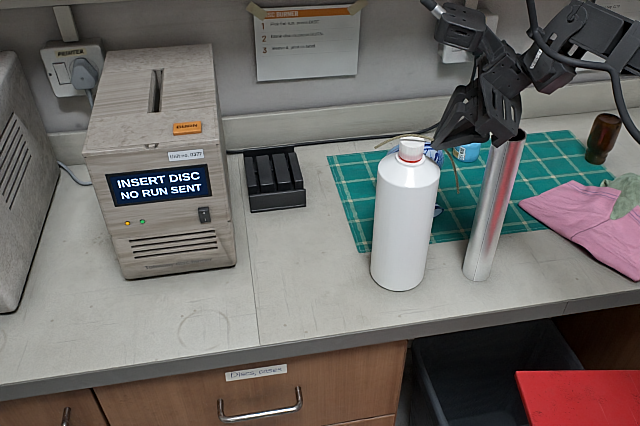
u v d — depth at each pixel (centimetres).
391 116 114.8
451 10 59.1
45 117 103.5
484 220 78.0
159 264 83.8
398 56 108.4
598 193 97.9
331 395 90.8
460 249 90.7
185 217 78.9
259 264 88.3
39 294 83.8
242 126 110.1
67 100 102.2
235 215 97.4
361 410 95.5
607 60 52.4
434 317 80.1
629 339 137.8
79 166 108.7
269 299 82.8
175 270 85.1
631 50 51.3
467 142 66.5
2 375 73.2
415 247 78.0
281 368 83.6
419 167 71.7
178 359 75.0
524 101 118.3
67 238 93.1
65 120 104.6
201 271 87.2
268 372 83.7
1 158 80.4
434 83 113.6
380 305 81.9
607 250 87.8
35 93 100.3
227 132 110.4
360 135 116.4
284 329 78.6
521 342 147.2
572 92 119.0
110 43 97.1
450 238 92.6
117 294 83.7
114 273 87.0
